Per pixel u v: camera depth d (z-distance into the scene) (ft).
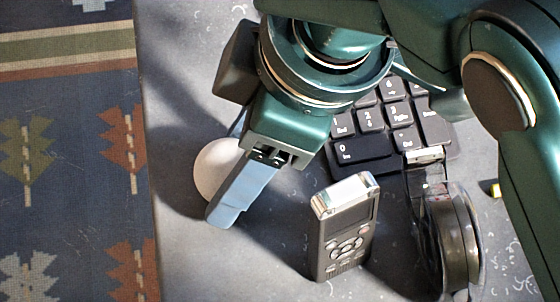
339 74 2.417
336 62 2.281
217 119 2.934
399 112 2.895
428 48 1.606
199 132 2.918
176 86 2.974
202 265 2.769
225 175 2.722
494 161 2.883
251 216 2.822
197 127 2.924
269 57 2.285
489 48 1.485
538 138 1.471
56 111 5.906
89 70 6.007
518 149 1.511
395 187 2.854
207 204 2.835
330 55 2.252
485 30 1.487
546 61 1.436
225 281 2.752
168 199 2.841
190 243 2.793
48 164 5.781
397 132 2.874
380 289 2.743
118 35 6.095
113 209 5.678
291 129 2.347
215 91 2.451
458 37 1.576
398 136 2.870
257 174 2.528
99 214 5.667
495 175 2.867
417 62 1.653
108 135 5.849
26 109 5.911
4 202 5.695
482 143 2.904
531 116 1.468
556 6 1.463
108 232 5.628
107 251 5.586
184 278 2.755
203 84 2.976
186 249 2.786
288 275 2.758
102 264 5.558
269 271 2.762
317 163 2.882
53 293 5.497
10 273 5.540
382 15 1.689
